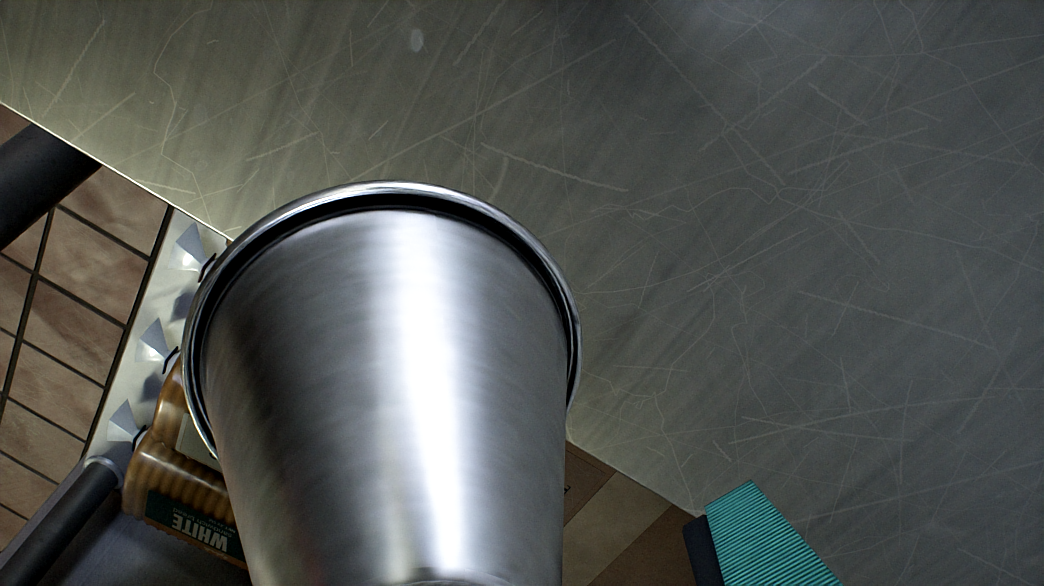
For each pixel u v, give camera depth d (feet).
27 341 5.515
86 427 5.778
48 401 5.742
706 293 0.588
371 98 0.578
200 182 0.647
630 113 0.539
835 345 0.583
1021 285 0.531
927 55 0.481
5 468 6.233
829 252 0.551
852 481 0.634
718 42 0.505
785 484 0.651
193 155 0.636
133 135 0.641
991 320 0.547
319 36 0.565
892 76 0.490
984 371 0.565
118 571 4.445
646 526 2.737
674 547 2.755
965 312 0.549
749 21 0.495
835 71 0.497
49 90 0.640
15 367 5.670
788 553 0.190
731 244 0.565
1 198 1.851
